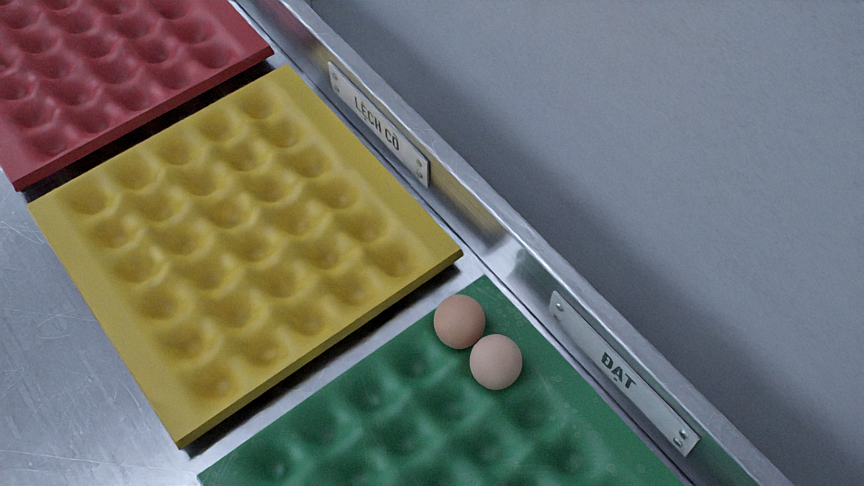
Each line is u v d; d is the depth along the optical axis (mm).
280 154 822
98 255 769
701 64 554
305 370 735
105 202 822
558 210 829
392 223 787
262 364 731
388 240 779
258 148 842
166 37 924
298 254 770
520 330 723
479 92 830
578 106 700
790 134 523
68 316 766
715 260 660
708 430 609
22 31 930
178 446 680
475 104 851
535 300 737
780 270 602
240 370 712
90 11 948
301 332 743
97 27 929
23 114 876
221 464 664
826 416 653
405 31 891
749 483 599
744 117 548
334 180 819
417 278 752
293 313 744
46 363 741
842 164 502
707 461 634
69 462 694
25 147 837
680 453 665
